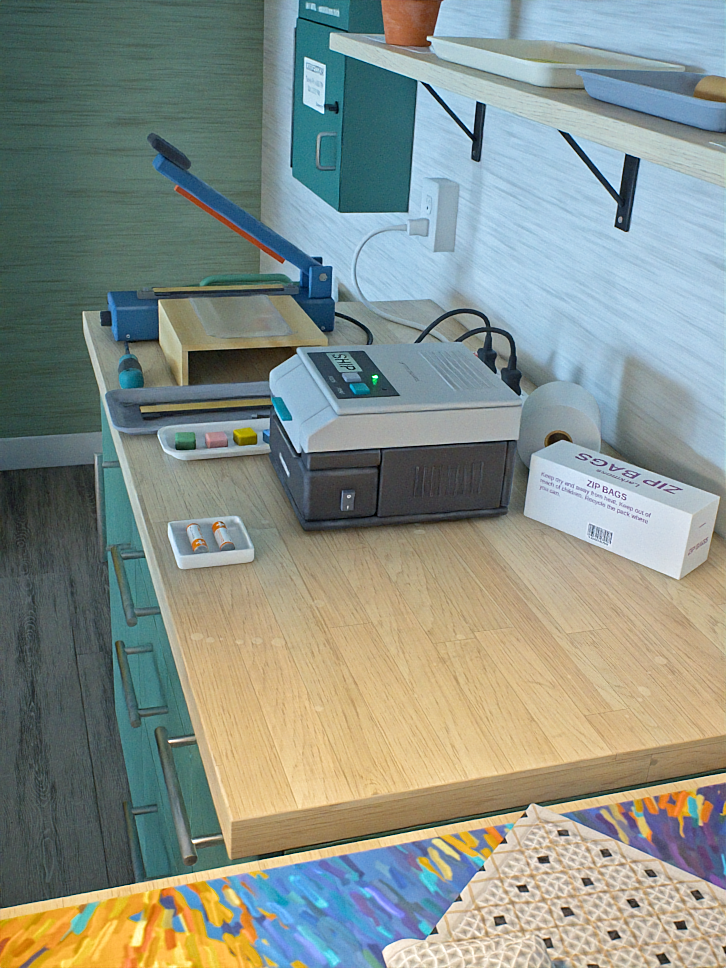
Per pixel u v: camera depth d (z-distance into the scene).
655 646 1.013
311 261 1.731
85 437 3.322
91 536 2.963
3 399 3.212
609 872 0.753
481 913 0.714
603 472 1.170
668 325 1.287
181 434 1.332
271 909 0.710
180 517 1.184
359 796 0.811
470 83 1.217
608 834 0.789
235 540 1.139
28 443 3.276
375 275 2.277
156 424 1.401
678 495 1.130
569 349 1.518
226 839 0.804
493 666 0.969
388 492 1.165
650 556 1.139
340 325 1.816
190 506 1.208
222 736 0.863
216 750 0.848
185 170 1.618
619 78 1.097
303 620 1.018
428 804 0.834
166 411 1.423
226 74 3.022
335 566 1.109
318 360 1.229
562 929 0.706
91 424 3.326
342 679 0.939
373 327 1.817
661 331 1.302
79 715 2.285
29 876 1.890
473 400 1.150
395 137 1.997
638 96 0.987
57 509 3.090
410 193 2.048
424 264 2.010
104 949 0.675
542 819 0.795
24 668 2.419
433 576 1.103
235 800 0.800
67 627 2.571
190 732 1.113
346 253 2.454
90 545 2.920
